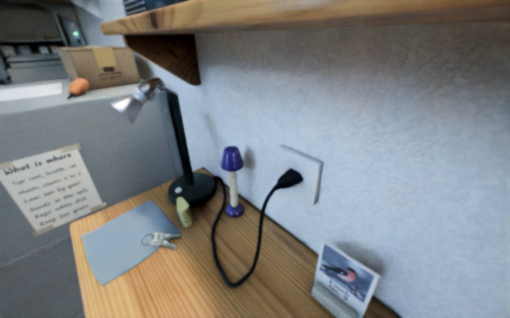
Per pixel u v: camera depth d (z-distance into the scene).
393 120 0.236
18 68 1.551
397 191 0.258
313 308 0.319
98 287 0.353
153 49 0.425
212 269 0.376
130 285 0.355
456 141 0.202
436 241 0.244
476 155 0.195
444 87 0.196
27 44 2.313
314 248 0.409
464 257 0.229
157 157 0.705
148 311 0.320
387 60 0.222
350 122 0.273
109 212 0.505
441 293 0.259
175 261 0.391
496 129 0.180
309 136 0.329
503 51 0.164
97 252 0.410
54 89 0.645
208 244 0.421
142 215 0.493
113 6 0.826
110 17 0.903
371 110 0.250
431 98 0.205
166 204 0.525
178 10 0.177
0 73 2.280
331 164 0.316
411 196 0.248
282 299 0.331
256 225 0.461
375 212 0.289
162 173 0.737
